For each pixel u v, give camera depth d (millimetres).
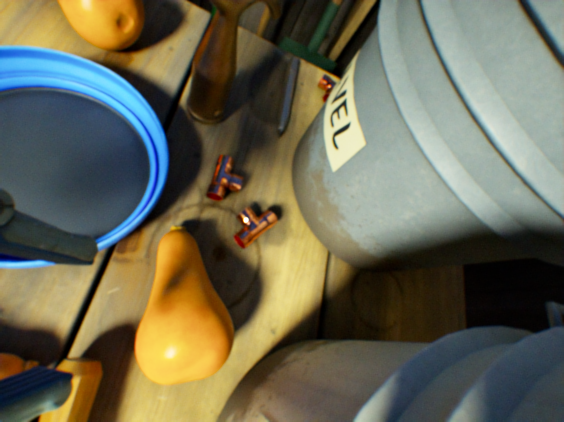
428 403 92
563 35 94
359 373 138
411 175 174
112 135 261
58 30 275
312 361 186
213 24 214
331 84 369
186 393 226
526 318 351
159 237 253
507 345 115
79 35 281
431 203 175
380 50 164
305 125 353
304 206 297
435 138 148
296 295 283
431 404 91
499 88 118
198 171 285
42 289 212
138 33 276
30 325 204
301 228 308
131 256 240
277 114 342
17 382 113
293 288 285
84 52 278
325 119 248
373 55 187
